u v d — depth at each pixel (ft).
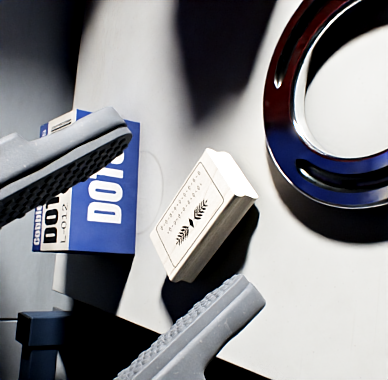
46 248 1.392
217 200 1.047
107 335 1.799
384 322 0.826
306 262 0.956
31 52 1.823
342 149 0.921
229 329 0.491
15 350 1.818
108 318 1.799
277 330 0.993
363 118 0.894
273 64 1.026
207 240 1.078
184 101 1.300
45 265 1.871
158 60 1.412
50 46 1.861
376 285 0.843
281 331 0.985
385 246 0.838
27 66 1.816
